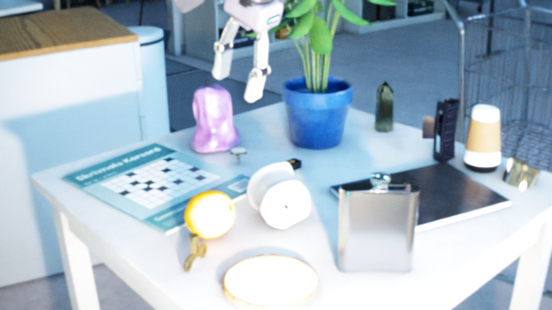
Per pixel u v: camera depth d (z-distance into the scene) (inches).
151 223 34.58
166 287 29.04
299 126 44.40
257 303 27.27
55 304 74.64
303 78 47.00
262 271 29.69
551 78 173.70
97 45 73.82
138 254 31.78
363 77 171.76
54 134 74.82
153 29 116.64
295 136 45.29
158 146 45.41
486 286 78.31
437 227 34.32
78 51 72.90
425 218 34.48
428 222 34.05
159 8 288.79
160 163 42.49
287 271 29.69
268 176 34.47
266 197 33.02
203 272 30.30
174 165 42.16
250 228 34.43
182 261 31.22
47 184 39.64
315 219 35.37
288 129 49.05
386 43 212.89
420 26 243.37
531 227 34.83
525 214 35.50
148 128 117.83
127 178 40.19
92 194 38.01
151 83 115.34
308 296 27.86
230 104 44.22
